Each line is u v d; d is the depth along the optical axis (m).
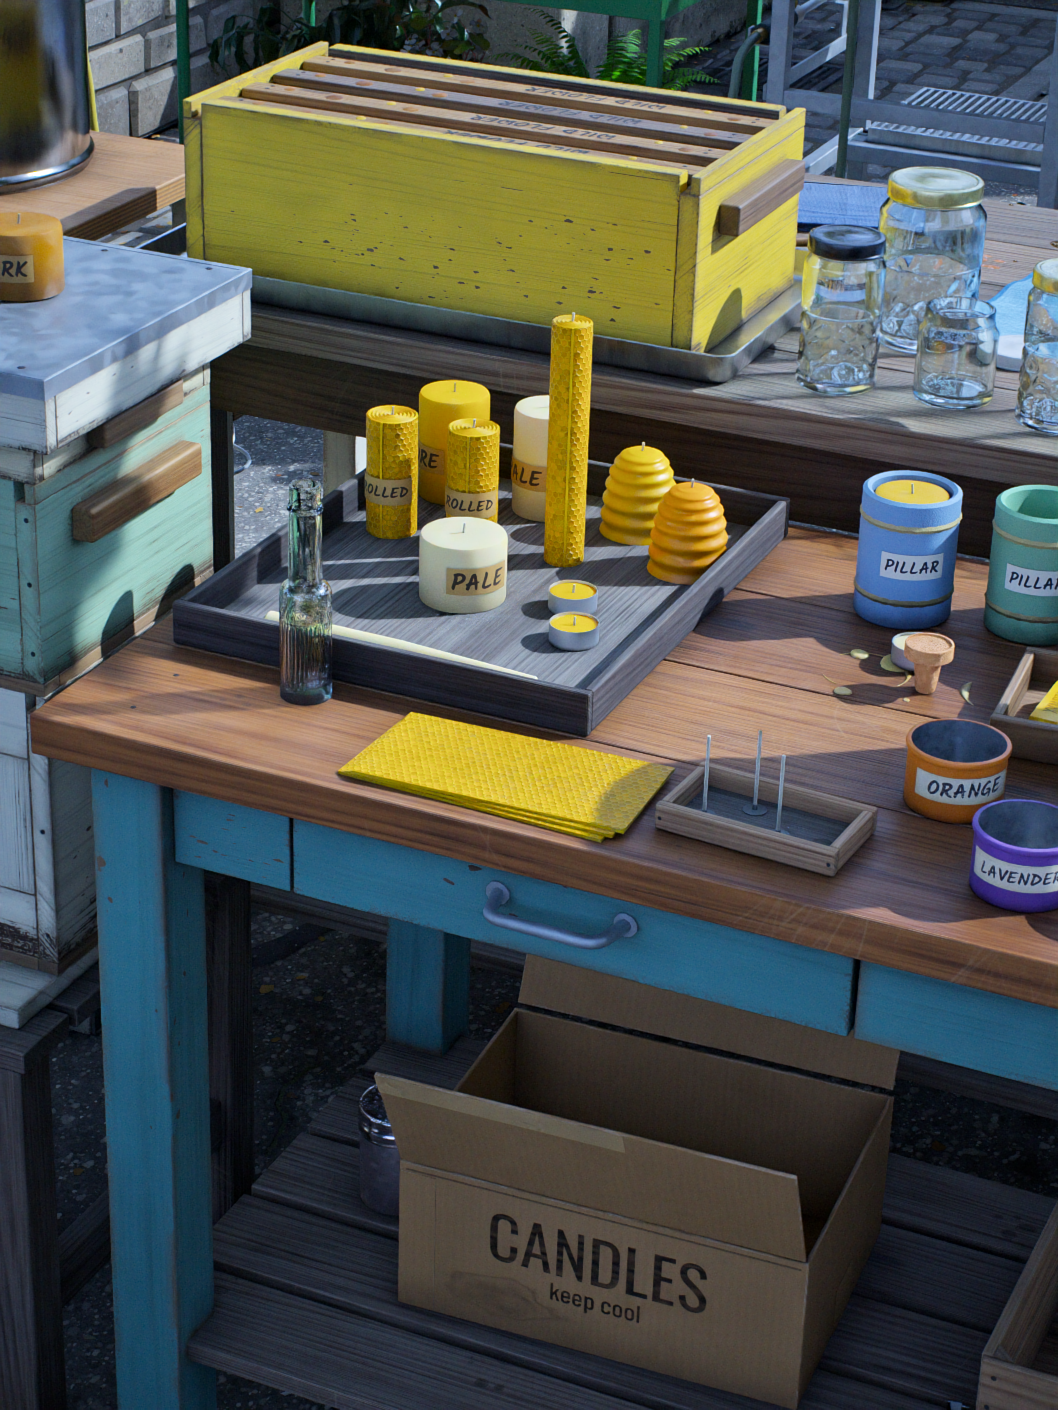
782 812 1.945
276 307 2.638
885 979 1.898
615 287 2.512
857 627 2.234
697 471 2.547
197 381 2.392
